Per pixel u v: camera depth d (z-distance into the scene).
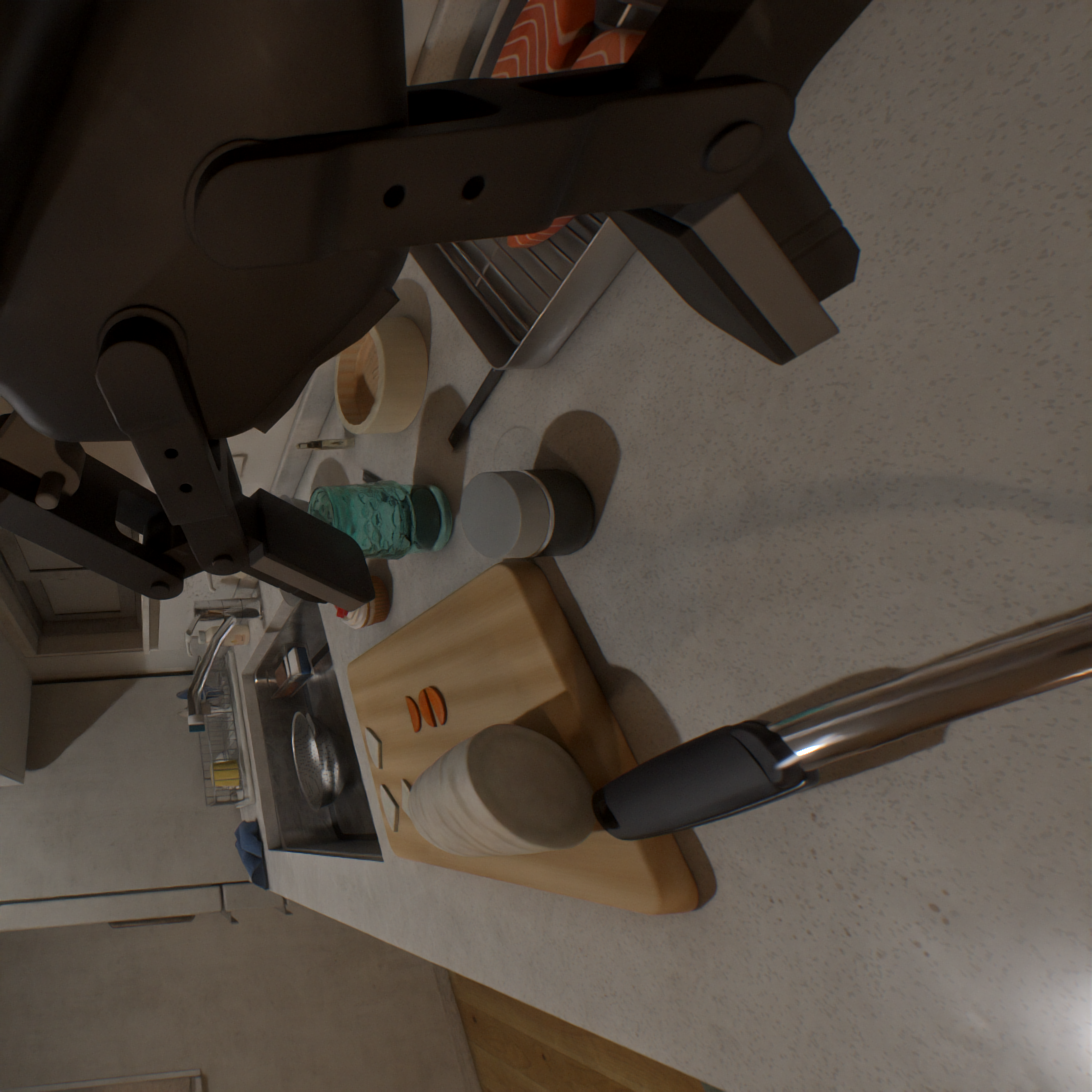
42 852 1.598
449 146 0.057
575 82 0.071
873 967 0.208
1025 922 0.171
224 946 2.016
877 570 0.202
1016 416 0.169
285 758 1.380
